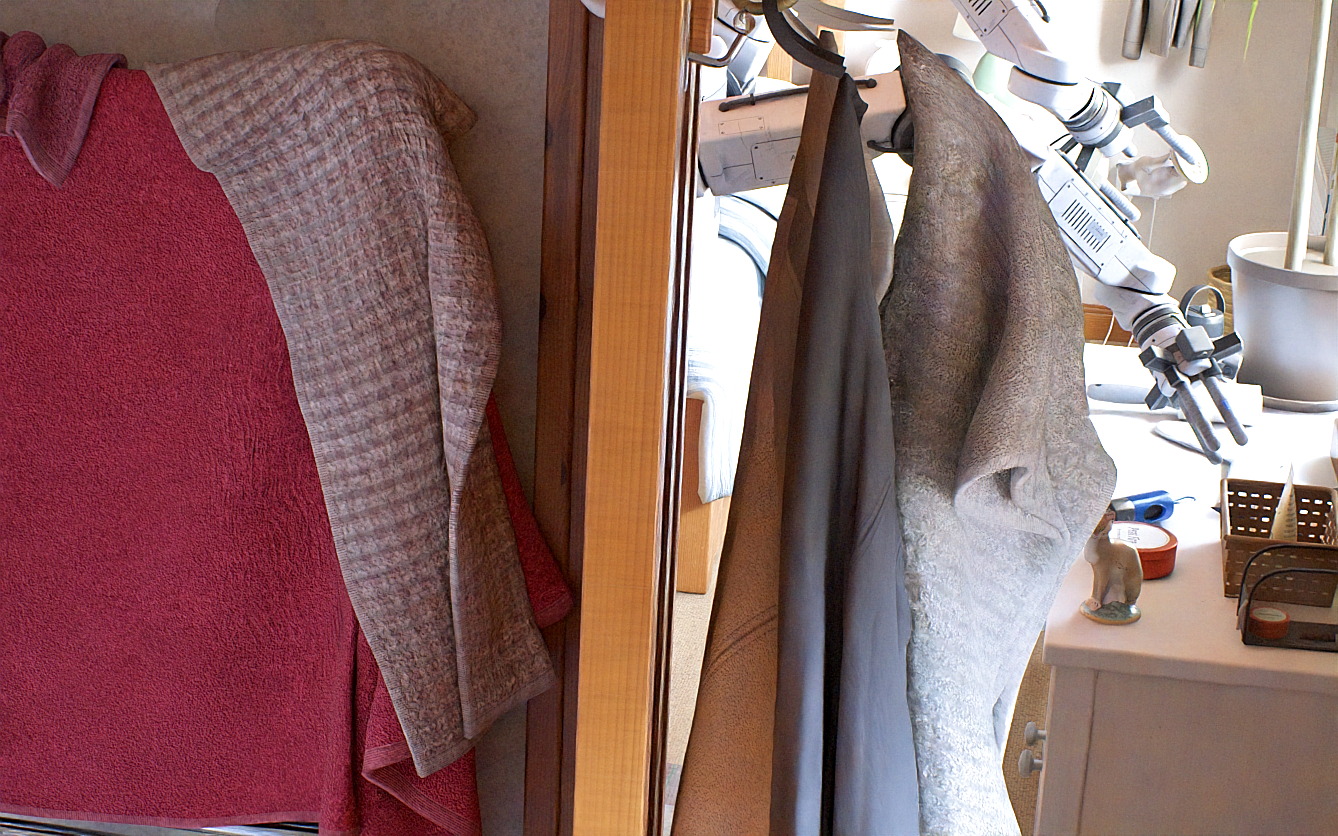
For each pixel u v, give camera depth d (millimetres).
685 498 5167
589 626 1288
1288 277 3373
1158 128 3245
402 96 1908
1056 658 2693
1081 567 2892
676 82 1200
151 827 2262
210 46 2031
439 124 1953
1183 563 2916
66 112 1955
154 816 2135
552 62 1965
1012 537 1647
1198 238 6880
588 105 1977
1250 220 6839
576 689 2131
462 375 1915
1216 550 2958
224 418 2009
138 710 2104
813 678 1476
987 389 1522
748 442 1674
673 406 1598
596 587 1282
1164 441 3308
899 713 1485
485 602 2000
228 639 2067
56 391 2039
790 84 6715
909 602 1597
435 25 1993
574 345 2033
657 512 1269
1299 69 6695
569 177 1990
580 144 1981
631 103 1204
